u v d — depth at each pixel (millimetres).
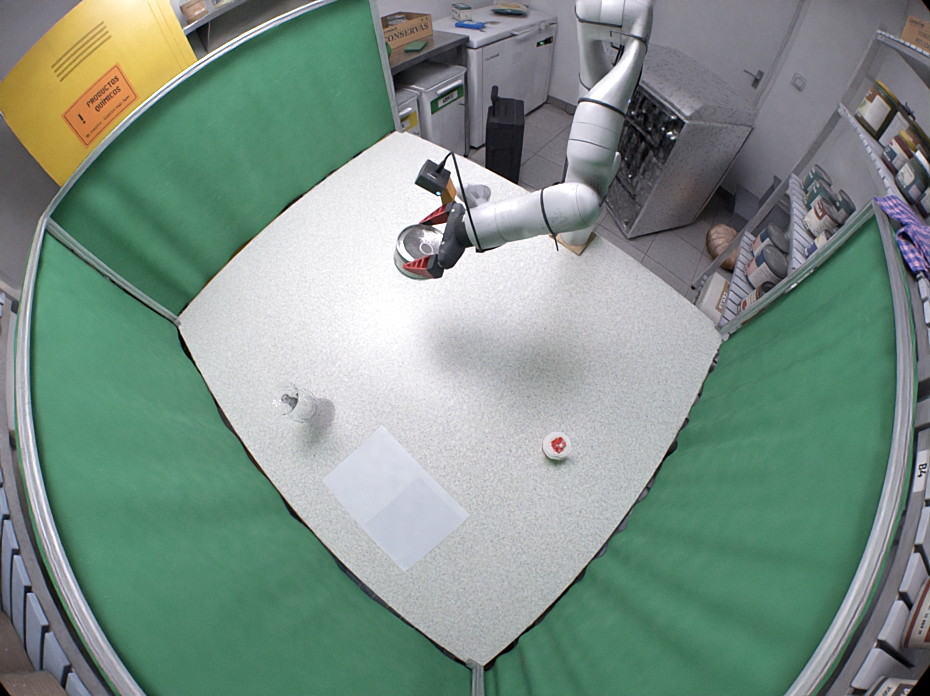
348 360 850
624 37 295
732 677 130
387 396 811
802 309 468
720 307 1295
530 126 2264
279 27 579
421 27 1242
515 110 1494
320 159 1066
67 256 435
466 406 794
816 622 97
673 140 1138
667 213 1624
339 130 1031
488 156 1682
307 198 1094
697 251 1775
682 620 272
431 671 460
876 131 298
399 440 769
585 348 834
